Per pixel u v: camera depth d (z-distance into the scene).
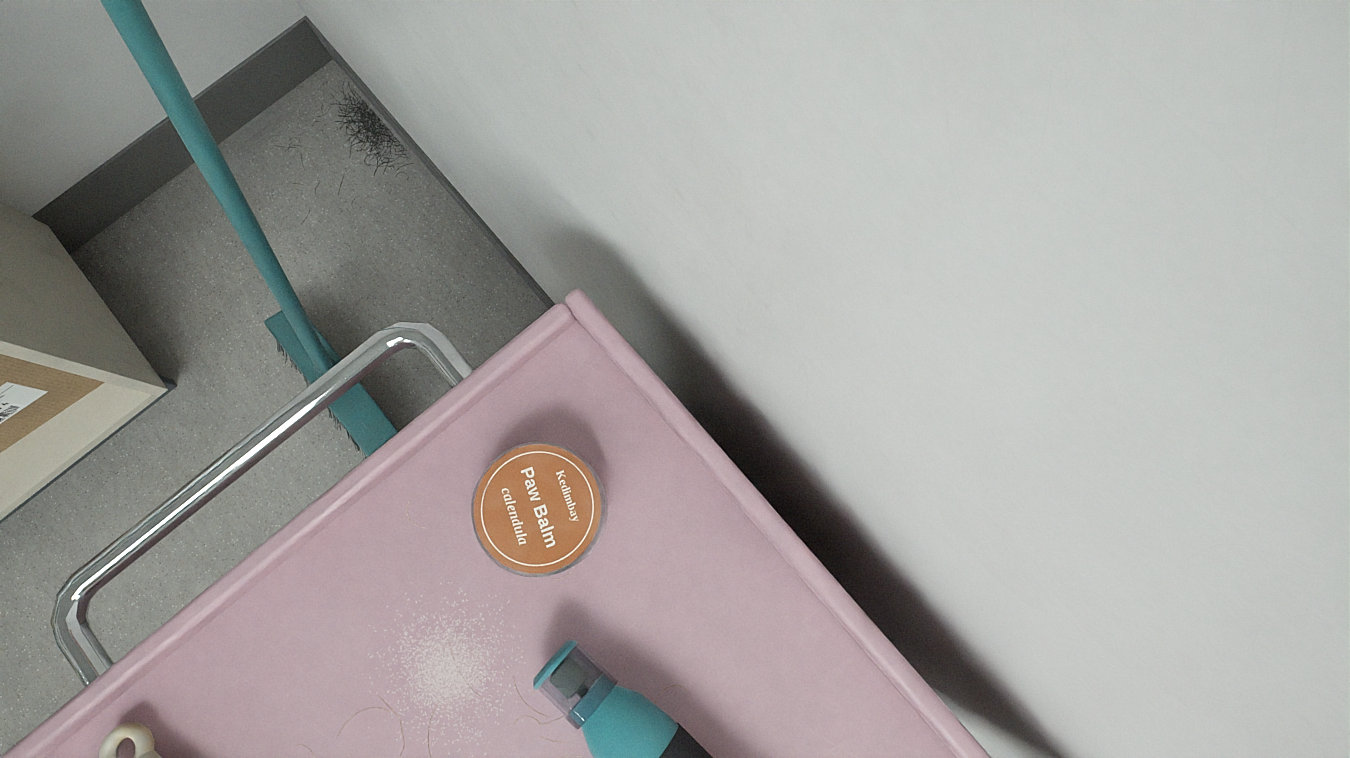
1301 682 0.177
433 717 0.401
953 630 0.449
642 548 0.415
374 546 0.418
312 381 1.164
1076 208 0.131
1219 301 0.120
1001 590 0.318
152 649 0.394
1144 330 0.139
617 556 0.414
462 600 0.412
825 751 0.393
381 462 0.409
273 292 0.903
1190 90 0.100
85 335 1.098
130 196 1.329
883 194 0.180
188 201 1.353
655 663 0.403
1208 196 0.109
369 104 1.380
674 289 0.431
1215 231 0.112
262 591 0.415
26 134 1.126
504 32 0.352
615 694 0.375
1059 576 0.254
